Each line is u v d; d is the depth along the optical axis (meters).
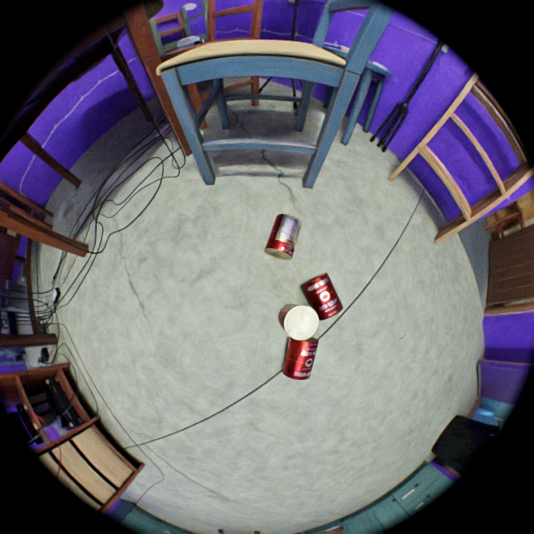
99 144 0.691
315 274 0.490
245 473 0.329
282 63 0.144
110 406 0.372
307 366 0.366
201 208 0.533
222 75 0.172
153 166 0.584
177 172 0.569
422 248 0.511
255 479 0.318
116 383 0.404
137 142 0.638
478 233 0.555
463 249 0.518
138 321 0.459
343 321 0.463
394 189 0.565
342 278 0.488
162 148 0.608
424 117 0.293
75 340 0.426
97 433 0.248
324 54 0.112
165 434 0.368
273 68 0.158
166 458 0.329
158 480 0.262
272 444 0.374
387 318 0.460
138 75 0.476
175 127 0.423
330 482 0.287
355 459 0.324
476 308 0.439
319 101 0.710
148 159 0.596
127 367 0.423
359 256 0.502
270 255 0.494
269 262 0.497
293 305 0.410
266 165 0.569
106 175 0.596
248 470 0.335
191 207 0.534
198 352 0.446
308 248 0.506
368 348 0.443
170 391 0.414
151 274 0.490
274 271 0.492
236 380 0.430
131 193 0.552
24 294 0.348
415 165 0.555
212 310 0.470
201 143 0.367
